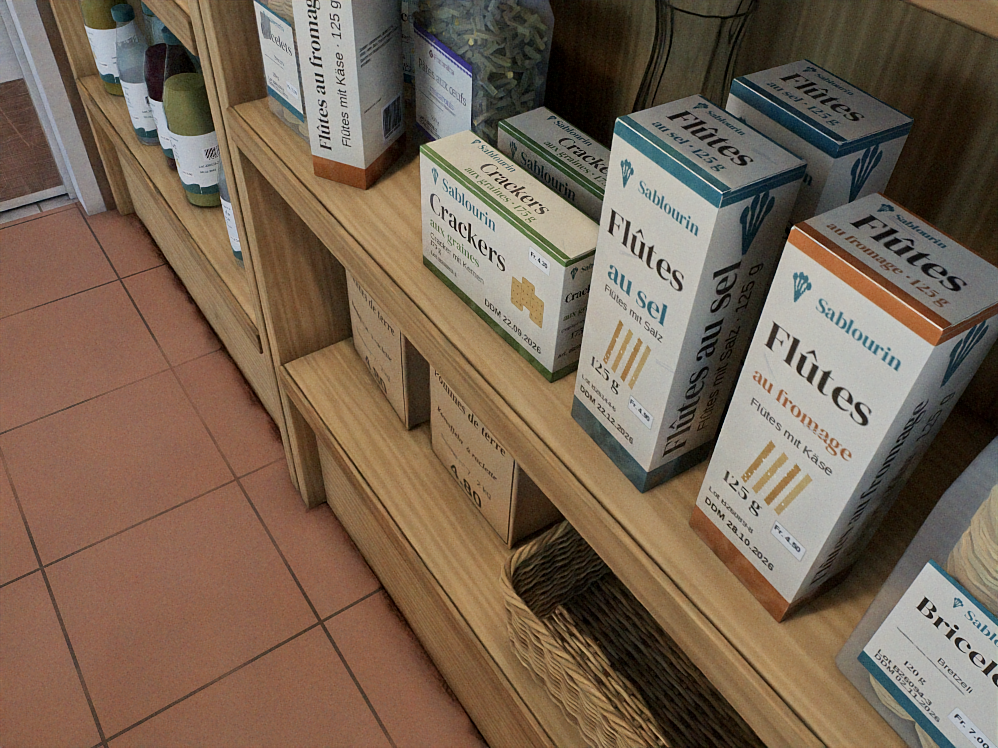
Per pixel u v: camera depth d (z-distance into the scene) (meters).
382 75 0.694
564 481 0.521
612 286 0.458
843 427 0.361
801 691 0.428
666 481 0.521
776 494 0.416
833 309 0.343
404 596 1.135
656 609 0.486
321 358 1.096
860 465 0.361
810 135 0.407
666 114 0.408
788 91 0.430
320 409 1.034
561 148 0.594
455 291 0.636
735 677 0.442
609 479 0.520
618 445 0.515
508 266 0.557
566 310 0.534
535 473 0.552
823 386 0.362
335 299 1.073
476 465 0.864
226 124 0.861
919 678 0.383
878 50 0.531
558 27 0.783
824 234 0.342
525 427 0.547
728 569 0.478
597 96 0.774
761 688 0.429
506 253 0.553
